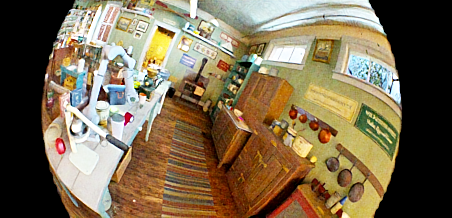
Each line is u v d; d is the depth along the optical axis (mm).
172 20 3133
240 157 1673
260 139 1453
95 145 376
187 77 4076
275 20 2023
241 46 4096
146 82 1081
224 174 1891
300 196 774
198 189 1372
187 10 3103
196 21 3363
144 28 2940
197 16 3265
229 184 1661
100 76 367
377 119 432
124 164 959
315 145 1166
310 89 1440
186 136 2331
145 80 1088
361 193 357
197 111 3881
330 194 734
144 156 1350
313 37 1488
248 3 1915
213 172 1814
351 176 574
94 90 357
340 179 683
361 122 650
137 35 2949
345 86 922
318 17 1044
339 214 480
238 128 1757
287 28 2033
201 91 3827
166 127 2227
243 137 1835
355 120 736
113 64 2802
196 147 2185
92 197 185
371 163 395
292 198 831
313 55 1456
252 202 1144
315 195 765
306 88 1529
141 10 2289
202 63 3897
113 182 767
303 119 1384
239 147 1900
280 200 1198
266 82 1981
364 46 562
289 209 801
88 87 1409
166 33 6363
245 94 2525
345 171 663
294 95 1722
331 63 1153
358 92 732
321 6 864
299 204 744
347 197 481
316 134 1200
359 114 692
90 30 1823
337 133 928
